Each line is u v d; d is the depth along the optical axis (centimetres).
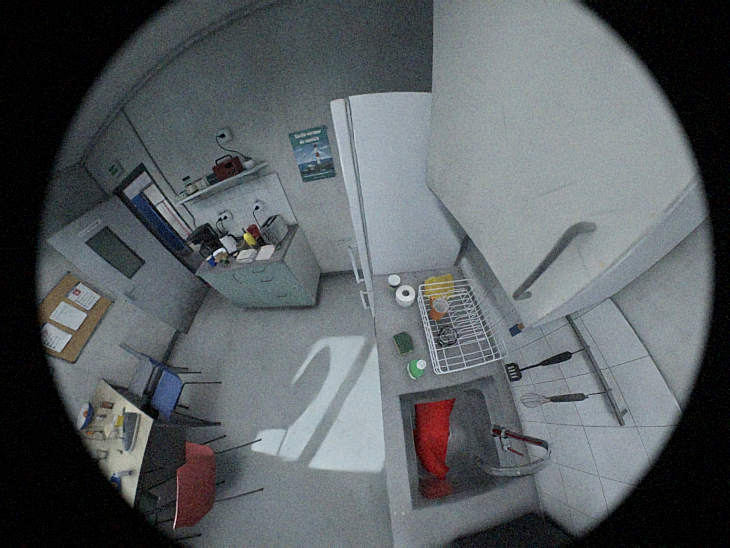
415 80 71.3
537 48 6.6
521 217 19.0
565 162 10.3
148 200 192.0
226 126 76.5
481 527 18.3
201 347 153.4
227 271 122.6
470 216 33.1
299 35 45.0
